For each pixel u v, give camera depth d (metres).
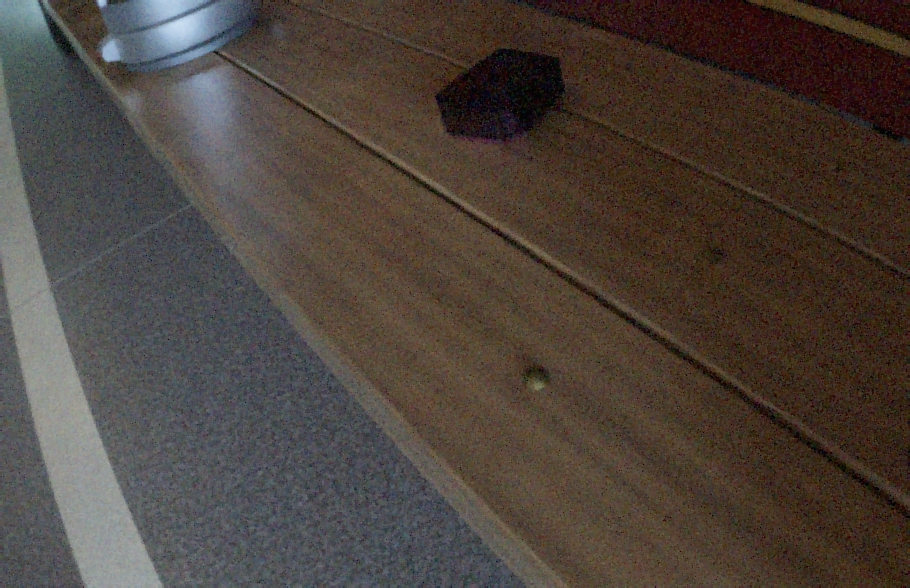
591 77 0.517
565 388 0.314
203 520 0.936
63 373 1.222
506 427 0.305
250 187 0.493
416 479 0.930
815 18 0.407
